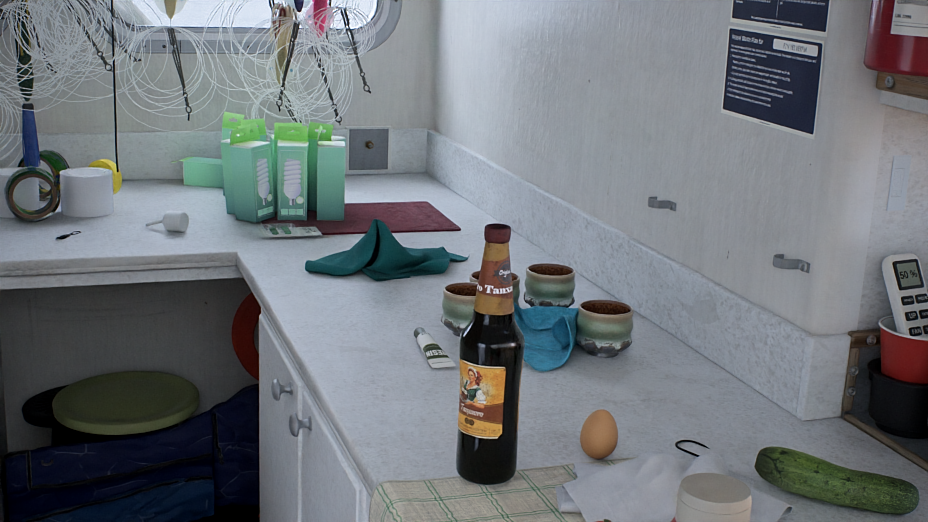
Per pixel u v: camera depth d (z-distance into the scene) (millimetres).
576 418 1496
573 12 2141
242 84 2792
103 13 2650
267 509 1982
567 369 1664
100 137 2709
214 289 2896
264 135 2528
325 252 2210
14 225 2312
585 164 2124
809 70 1488
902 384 1444
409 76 2911
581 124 2132
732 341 1661
